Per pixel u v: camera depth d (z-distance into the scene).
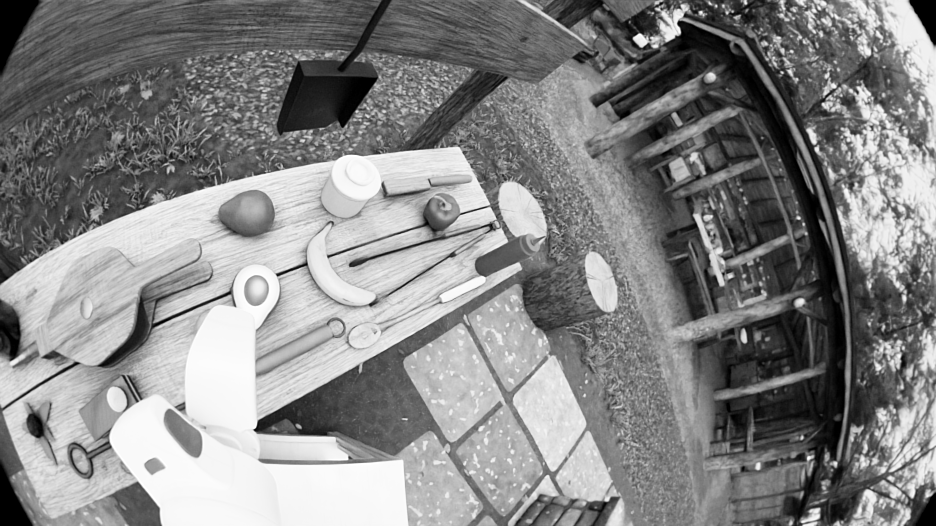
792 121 1.675
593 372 2.114
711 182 6.133
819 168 1.609
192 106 0.904
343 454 0.863
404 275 0.666
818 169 1.622
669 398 2.983
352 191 0.541
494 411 1.472
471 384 1.442
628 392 2.375
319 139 1.328
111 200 0.623
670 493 2.510
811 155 1.645
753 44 1.609
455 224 0.809
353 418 1.054
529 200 1.484
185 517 0.082
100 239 0.271
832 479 8.167
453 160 0.887
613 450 2.008
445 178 0.770
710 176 6.131
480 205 0.896
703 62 4.145
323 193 0.576
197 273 0.388
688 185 6.583
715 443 3.862
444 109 0.741
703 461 3.517
